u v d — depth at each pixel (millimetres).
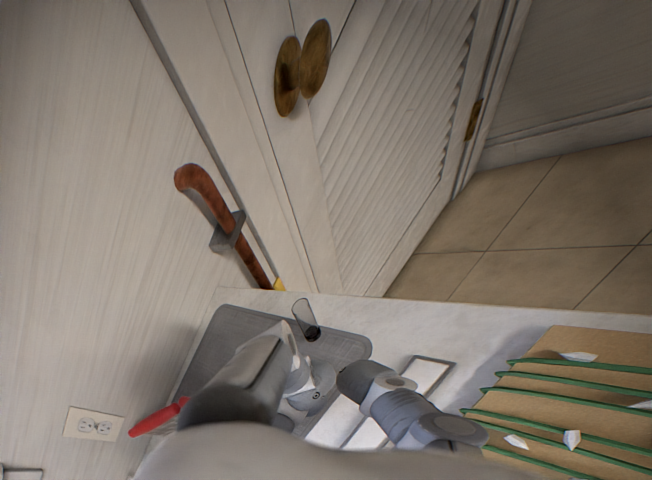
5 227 239
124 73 231
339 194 496
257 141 329
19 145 217
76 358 353
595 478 146
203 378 433
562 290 649
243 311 376
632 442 142
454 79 518
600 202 617
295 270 517
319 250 551
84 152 243
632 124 571
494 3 459
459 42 469
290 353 62
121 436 498
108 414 440
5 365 304
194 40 236
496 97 616
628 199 590
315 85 298
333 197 495
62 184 246
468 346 200
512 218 720
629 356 144
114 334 368
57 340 324
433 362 207
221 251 400
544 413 165
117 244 305
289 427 108
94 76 221
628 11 469
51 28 194
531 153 688
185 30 229
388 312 242
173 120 271
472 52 496
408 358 228
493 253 743
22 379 325
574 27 506
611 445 143
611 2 469
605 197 612
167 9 215
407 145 544
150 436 554
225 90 273
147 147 271
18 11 182
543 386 166
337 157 453
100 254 300
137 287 350
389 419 84
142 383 454
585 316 162
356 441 244
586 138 620
